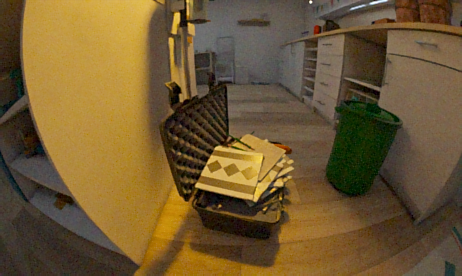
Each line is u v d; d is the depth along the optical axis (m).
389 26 0.458
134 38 0.395
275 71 3.561
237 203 0.524
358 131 0.540
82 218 0.415
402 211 0.496
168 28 0.603
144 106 0.519
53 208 0.402
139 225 0.446
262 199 0.524
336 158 0.687
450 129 0.248
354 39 0.917
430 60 0.290
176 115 0.421
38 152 0.372
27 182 0.382
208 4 2.770
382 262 0.333
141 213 0.471
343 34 0.927
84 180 0.251
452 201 0.369
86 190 0.253
